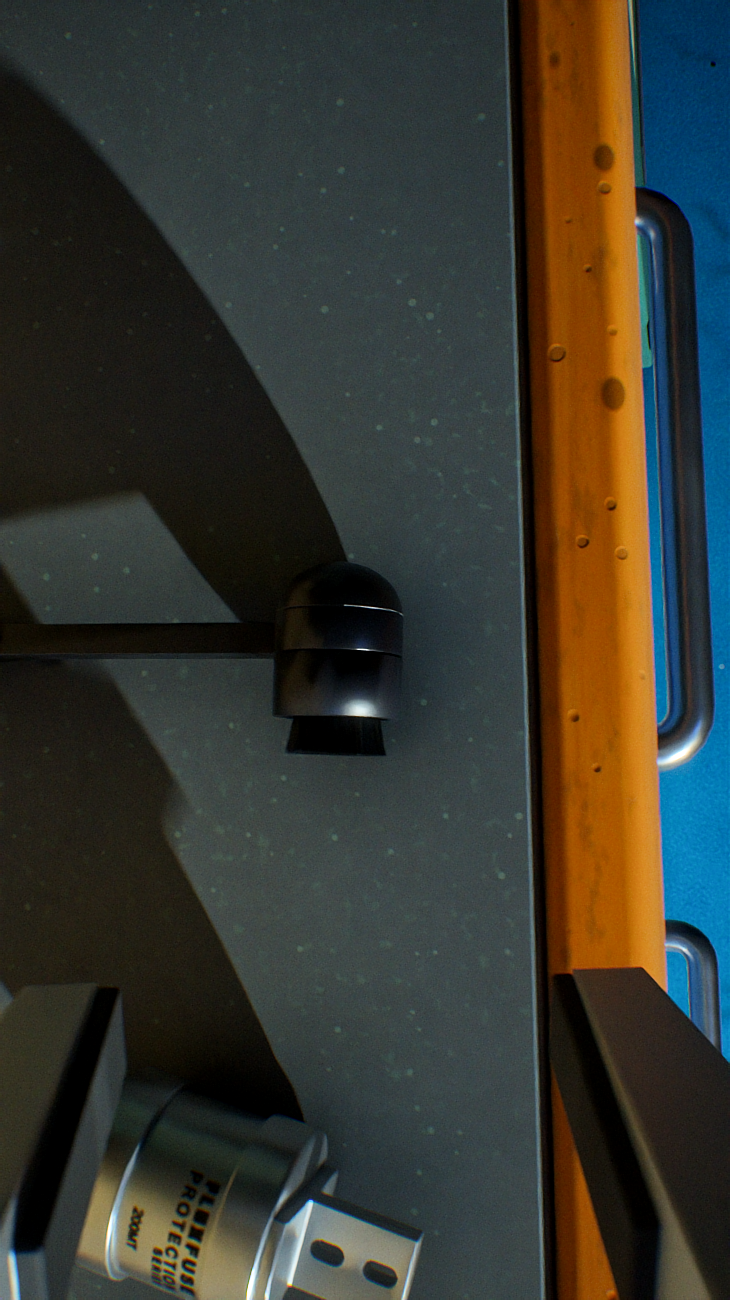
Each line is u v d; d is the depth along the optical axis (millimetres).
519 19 210
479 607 199
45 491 220
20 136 228
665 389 267
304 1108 197
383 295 208
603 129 202
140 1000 206
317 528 207
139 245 220
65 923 210
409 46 212
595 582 195
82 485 218
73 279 223
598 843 190
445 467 202
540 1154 188
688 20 1075
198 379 215
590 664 193
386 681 186
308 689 183
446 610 200
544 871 195
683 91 1070
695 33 1072
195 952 204
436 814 197
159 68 223
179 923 205
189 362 215
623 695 192
